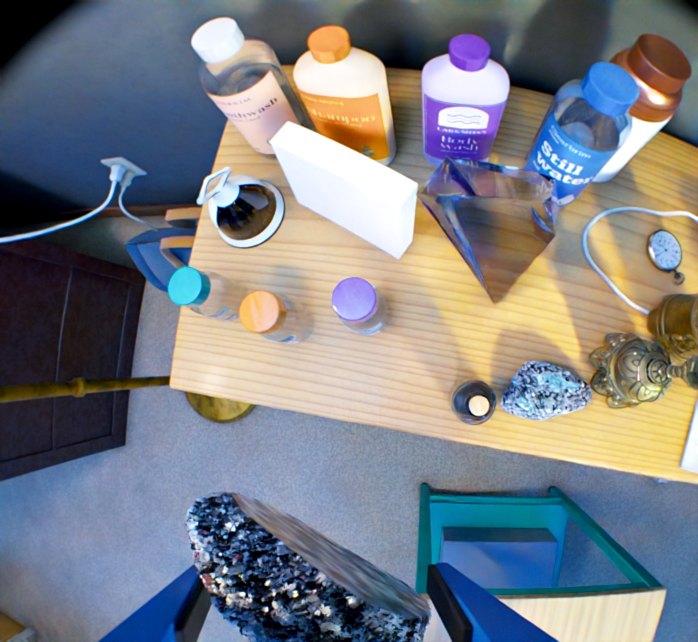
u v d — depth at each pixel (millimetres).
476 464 1228
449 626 93
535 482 1219
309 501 1280
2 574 1467
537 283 441
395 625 94
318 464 1266
